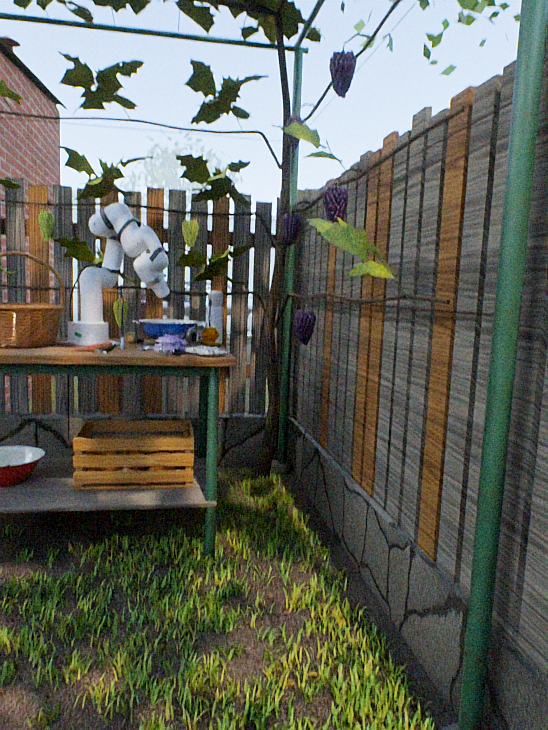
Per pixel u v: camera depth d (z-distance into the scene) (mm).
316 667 1503
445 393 1422
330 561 2105
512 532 1141
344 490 2206
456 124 1385
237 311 3107
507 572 1156
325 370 2499
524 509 1107
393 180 1770
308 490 2760
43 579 1901
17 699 1348
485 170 1256
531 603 1079
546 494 1041
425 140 1564
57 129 5987
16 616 1684
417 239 1598
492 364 1086
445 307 1428
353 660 1538
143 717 1306
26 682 1406
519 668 1110
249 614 1739
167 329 2227
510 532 1148
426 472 1520
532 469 1098
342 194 1773
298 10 2599
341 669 1452
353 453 2112
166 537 2197
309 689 1395
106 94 2667
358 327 2081
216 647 1572
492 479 1100
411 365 1646
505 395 1077
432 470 1486
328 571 2028
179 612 1693
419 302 1576
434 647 1458
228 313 3781
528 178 1027
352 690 1406
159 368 1971
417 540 1595
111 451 2305
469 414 1316
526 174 1025
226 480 2964
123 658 1507
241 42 2804
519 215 1035
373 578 1889
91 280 2112
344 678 1464
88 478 2111
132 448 2124
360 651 1578
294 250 2990
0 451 2308
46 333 2069
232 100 2707
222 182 2760
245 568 2028
